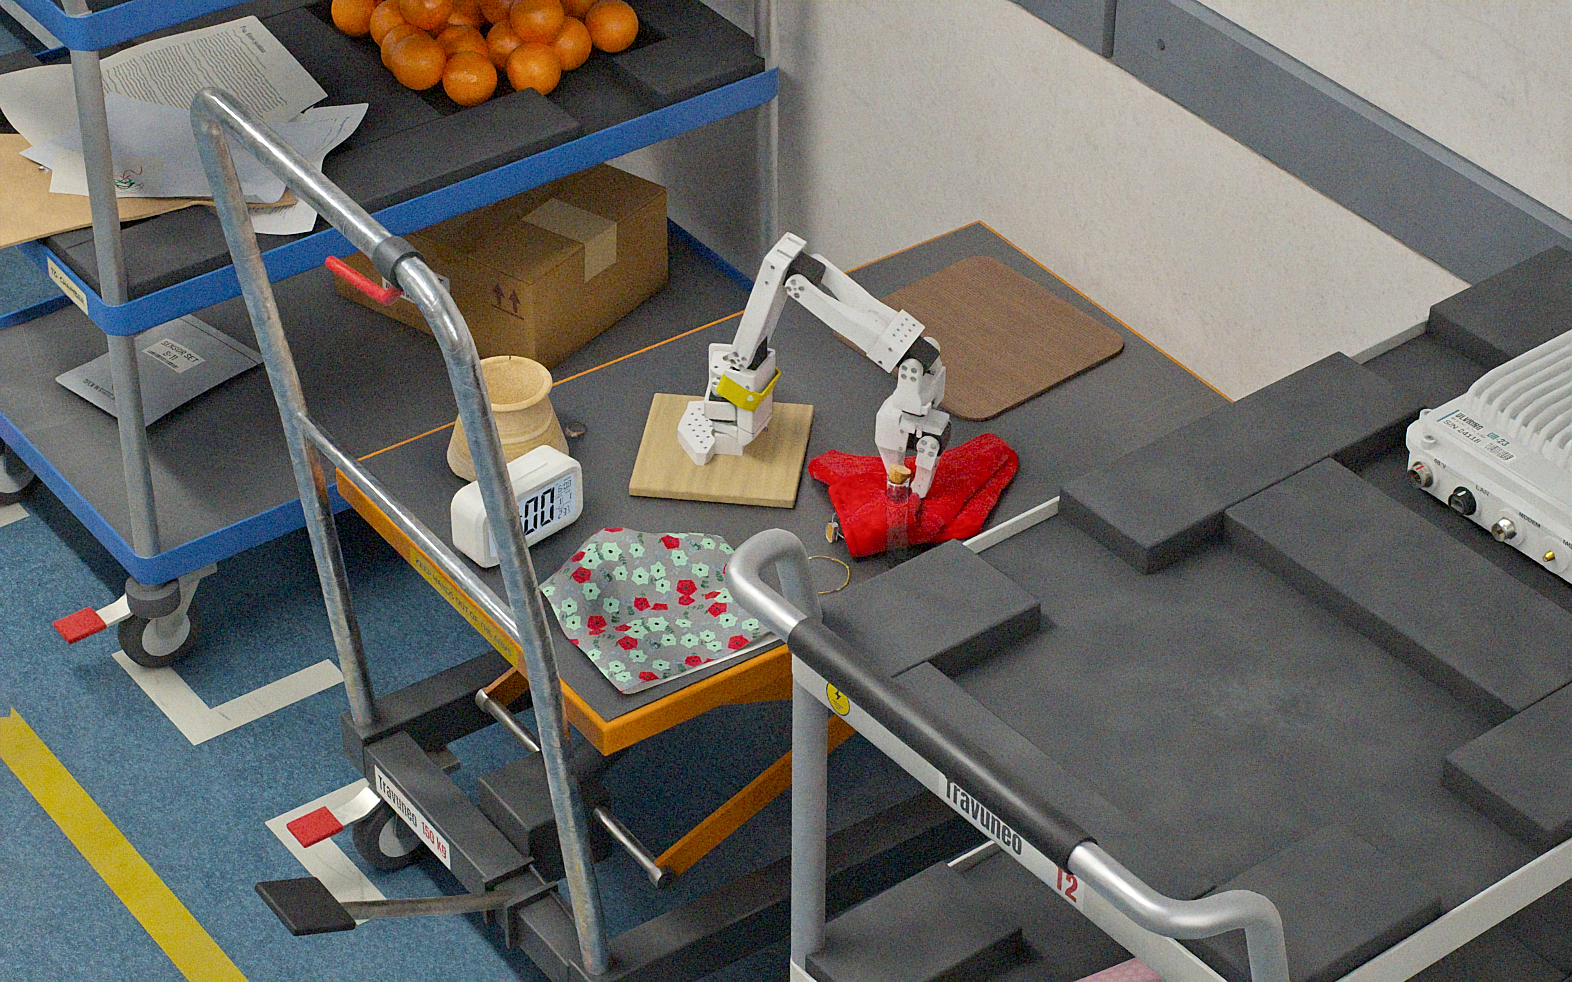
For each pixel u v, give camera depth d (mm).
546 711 3211
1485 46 3259
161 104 4096
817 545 3468
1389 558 2803
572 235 4240
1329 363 3022
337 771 3968
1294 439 2933
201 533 4001
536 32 4086
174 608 3979
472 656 4132
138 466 3868
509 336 4234
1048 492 3538
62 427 4167
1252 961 2389
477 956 3730
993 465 3533
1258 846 2573
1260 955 2376
